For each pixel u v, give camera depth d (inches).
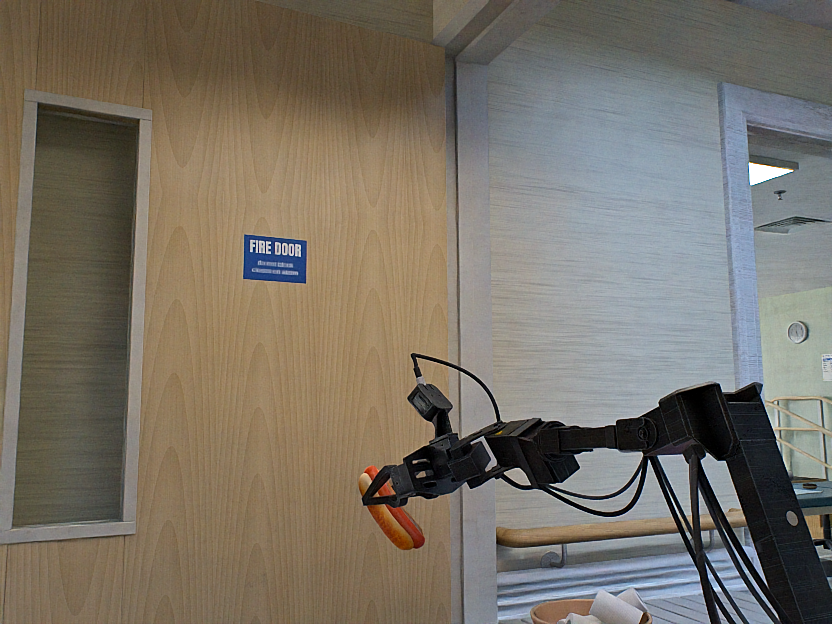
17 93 51.94
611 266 78.67
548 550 71.55
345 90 63.92
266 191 59.57
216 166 57.91
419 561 62.04
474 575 65.82
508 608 68.81
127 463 52.33
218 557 54.60
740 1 90.70
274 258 59.21
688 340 81.72
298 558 57.34
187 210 56.48
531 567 70.59
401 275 64.37
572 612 52.65
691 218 84.03
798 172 157.20
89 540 50.81
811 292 316.08
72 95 53.61
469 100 71.51
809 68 95.21
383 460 61.58
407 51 67.30
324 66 63.25
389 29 71.34
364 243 63.07
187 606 53.23
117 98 55.04
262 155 59.76
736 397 25.16
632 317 78.99
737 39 90.51
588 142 79.41
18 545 48.84
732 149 86.65
